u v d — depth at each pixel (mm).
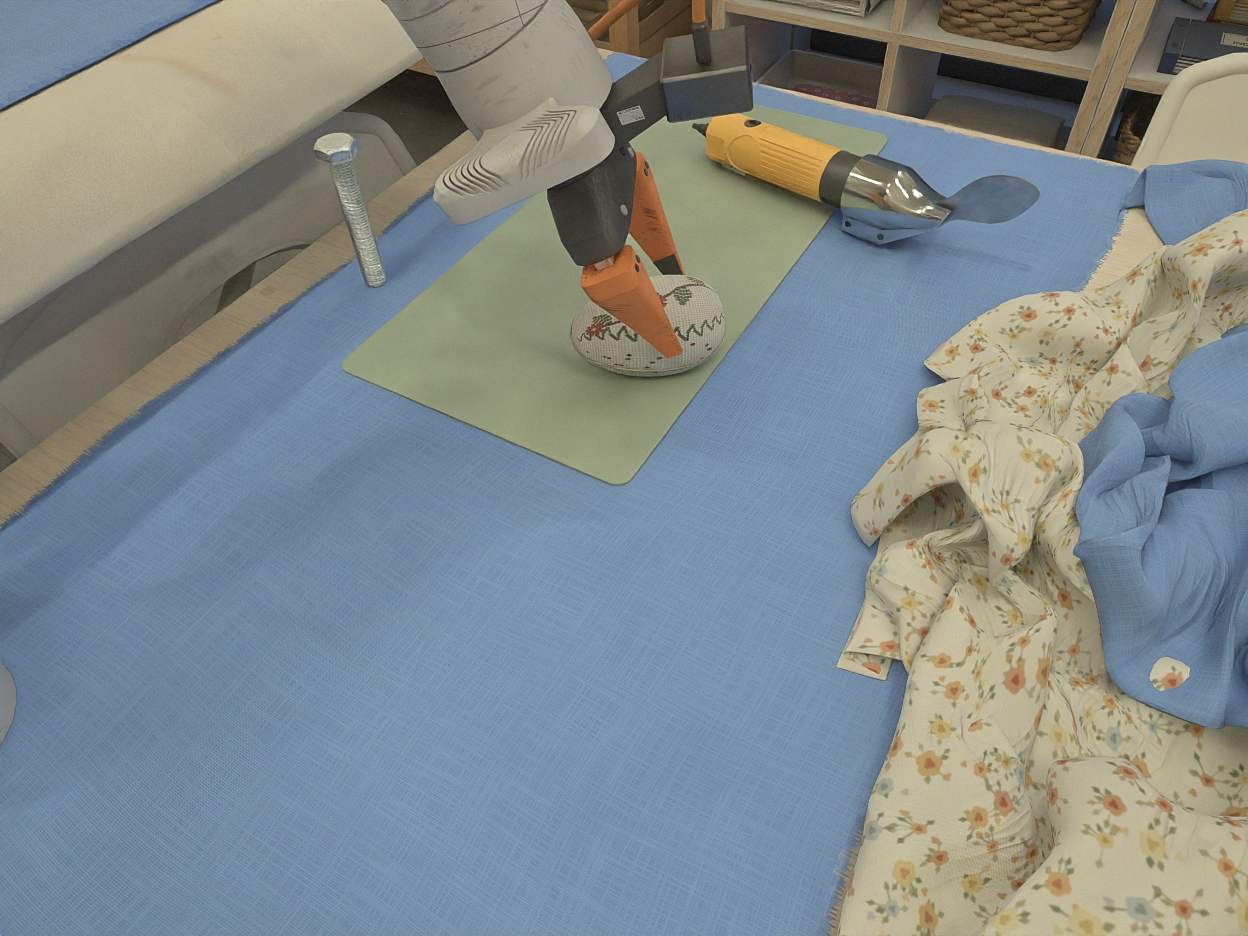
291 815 396
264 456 542
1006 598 443
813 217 688
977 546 458
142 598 476
